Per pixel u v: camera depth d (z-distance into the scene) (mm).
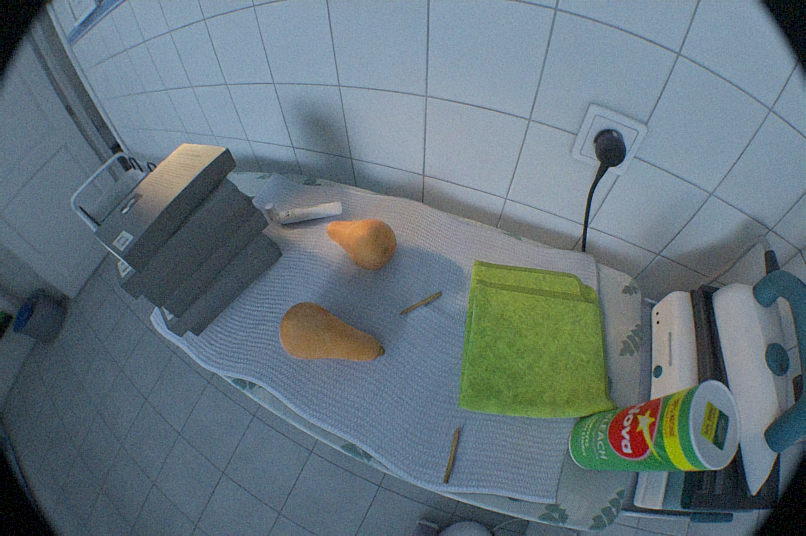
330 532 799
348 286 396
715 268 347
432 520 831
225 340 348
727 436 111
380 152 502
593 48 237
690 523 242
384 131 461
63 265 1236
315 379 323
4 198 726
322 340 300
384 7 293
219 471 901
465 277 401
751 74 145
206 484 860
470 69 325
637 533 342
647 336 360
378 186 574
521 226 502
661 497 188
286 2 316
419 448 278
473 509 847
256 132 580
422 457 272
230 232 333
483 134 395
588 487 236
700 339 253
